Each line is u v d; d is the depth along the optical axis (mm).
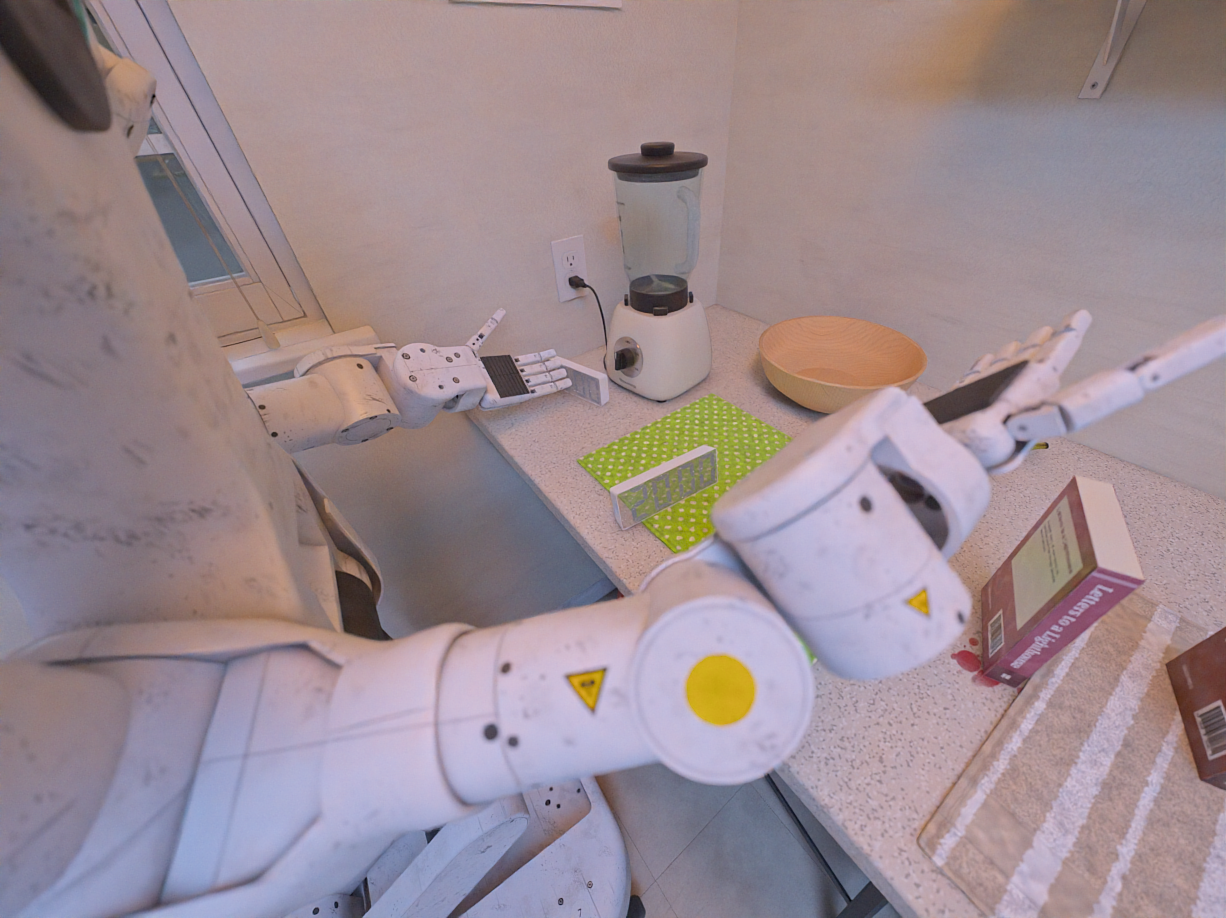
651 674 184
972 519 214
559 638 203
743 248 1030
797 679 182
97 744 170
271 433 448
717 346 976
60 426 192
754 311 1082
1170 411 595
